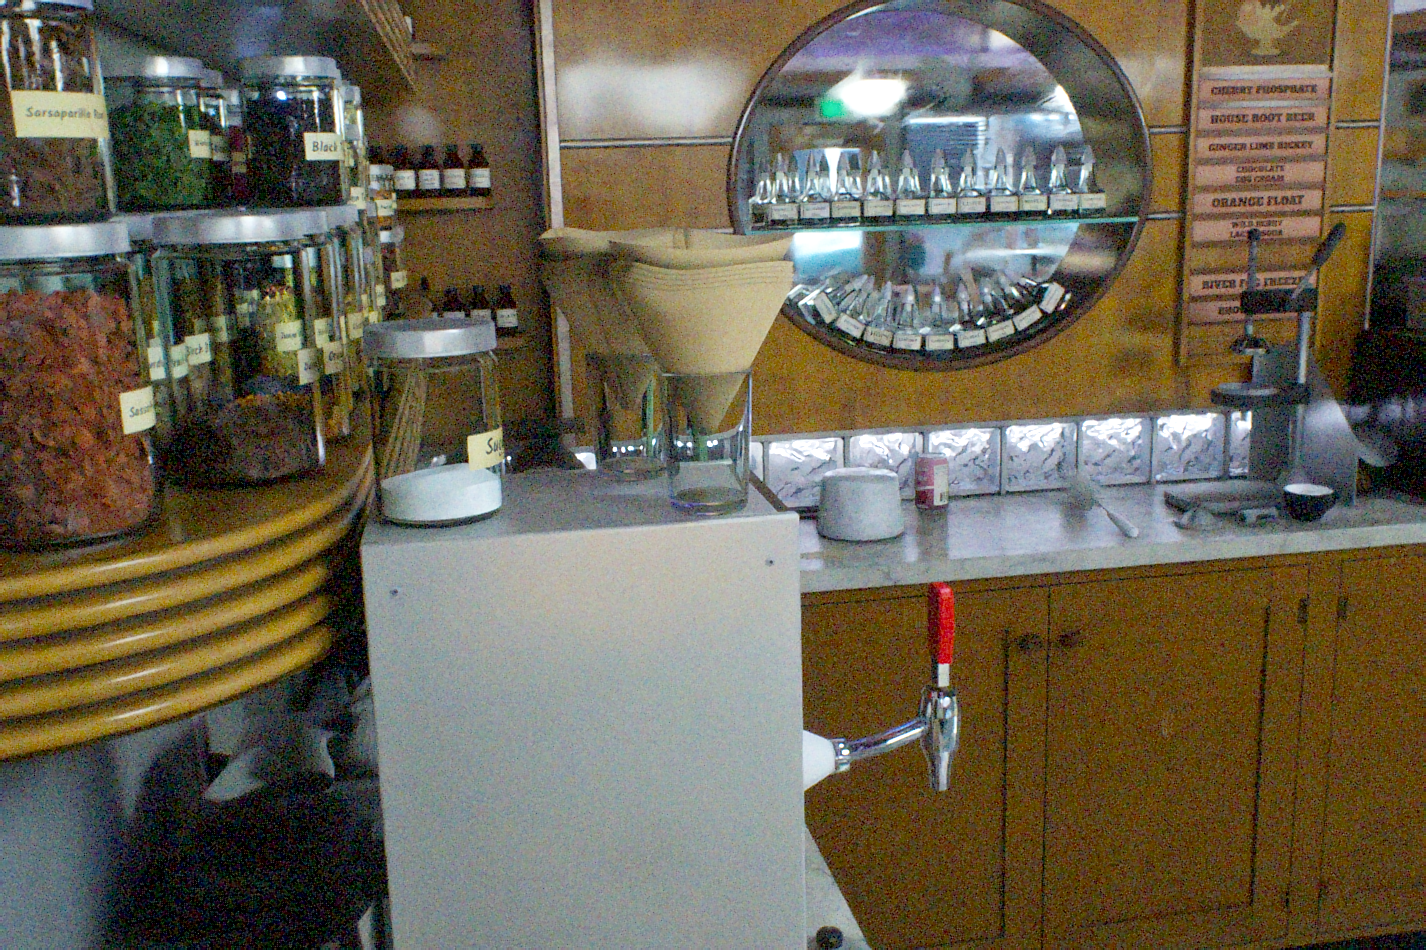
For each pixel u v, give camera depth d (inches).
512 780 34.08
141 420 29.35
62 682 28.05
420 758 33.53
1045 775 98.90
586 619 33.57
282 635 31.72
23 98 26.74
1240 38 106.09
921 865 98.80
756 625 34.41
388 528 33.83
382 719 33.15
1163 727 100.09
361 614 35.62
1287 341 111.05
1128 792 100.68
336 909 43.67
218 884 42.19
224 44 60.31
